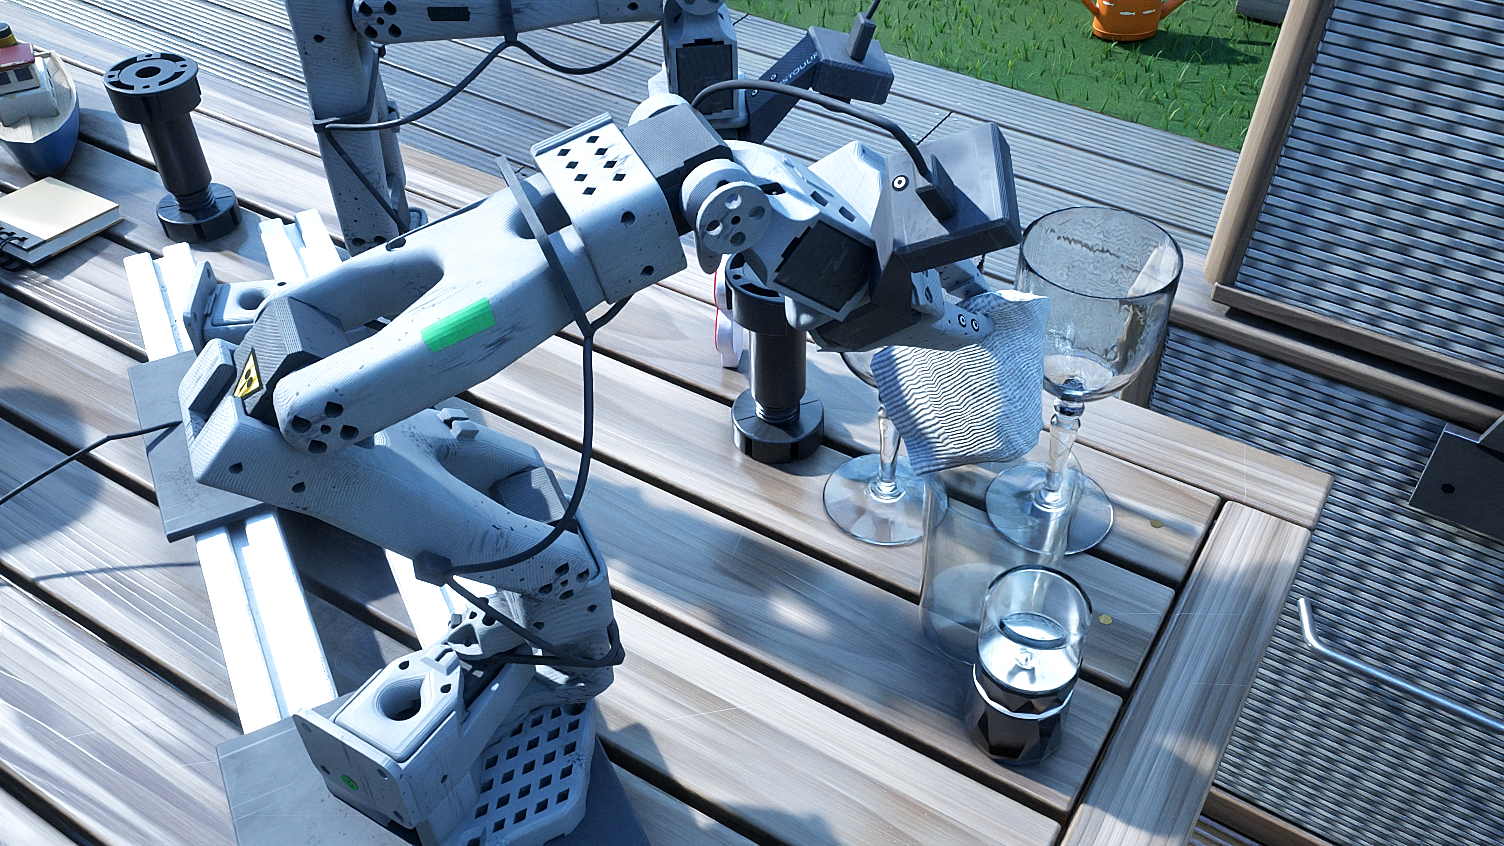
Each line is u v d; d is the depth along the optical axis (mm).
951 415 540
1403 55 825
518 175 2334
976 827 565
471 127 2467
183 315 632
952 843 559
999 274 2098
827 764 589
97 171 974
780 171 416
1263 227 949
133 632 649
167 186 885
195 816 573
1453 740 1128
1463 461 948
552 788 511
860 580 670
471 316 373
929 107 2502
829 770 587
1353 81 852
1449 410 943
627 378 790
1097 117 2472
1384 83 841
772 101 581
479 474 475
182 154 868
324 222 920
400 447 425
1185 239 2166
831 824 567
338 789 518
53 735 604
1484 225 859
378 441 422
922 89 2556
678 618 654
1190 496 712
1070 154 2370
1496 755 1111
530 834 500
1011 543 688
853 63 570
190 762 593
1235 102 2486
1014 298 505
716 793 579
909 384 566
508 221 399
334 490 398
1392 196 882
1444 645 1073
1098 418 760
